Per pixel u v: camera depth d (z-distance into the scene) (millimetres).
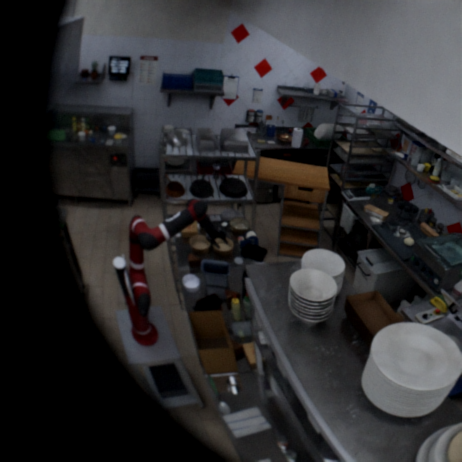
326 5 1361
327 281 1101
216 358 1241
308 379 819
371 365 782
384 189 4494
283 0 1867
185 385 1499
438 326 2229
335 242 3976
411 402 728
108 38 2798
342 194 3803
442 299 2581
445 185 3403
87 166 2535
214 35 3827
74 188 2424
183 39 3562
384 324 1088
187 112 3932
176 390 1349
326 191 3569
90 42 2609
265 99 4625
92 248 2183
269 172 3453
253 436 989
